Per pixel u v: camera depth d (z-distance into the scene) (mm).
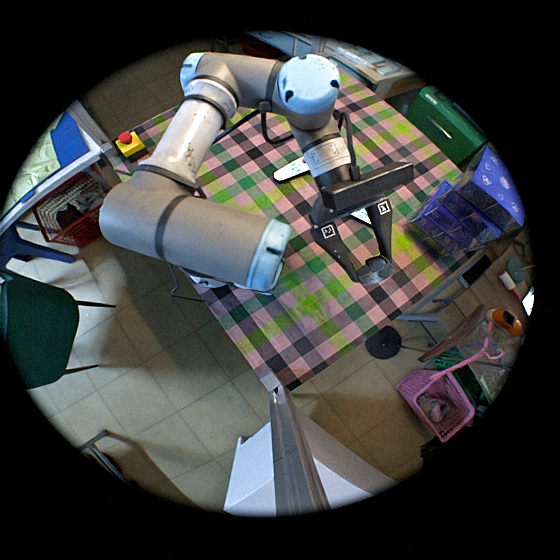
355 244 636
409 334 1445
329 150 307
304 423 1054
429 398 1280
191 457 1296
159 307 1483
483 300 1040
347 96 747
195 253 194
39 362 849
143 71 1940
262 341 586
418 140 710
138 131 717
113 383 1385
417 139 711
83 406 1349
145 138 710
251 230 189
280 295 609
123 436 1316
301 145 326
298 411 1177
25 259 1536
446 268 622
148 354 1424
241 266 191
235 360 1418
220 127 250
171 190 210
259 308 602
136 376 1396
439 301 1421
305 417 1167
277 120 721
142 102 1834
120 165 690
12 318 705
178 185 214
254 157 691
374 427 1331
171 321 1465
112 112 1820
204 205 200
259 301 606
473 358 667
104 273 1527
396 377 1392
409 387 1250
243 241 186
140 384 1386
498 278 1062
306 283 615
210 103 221
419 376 1285
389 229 367
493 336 988
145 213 192
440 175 683
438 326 1453
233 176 678
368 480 863
